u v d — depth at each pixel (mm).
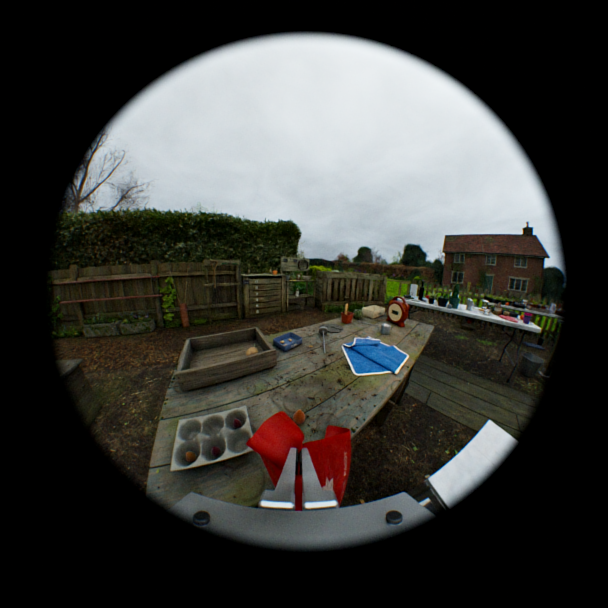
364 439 658
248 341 557
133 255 2220
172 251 2724
